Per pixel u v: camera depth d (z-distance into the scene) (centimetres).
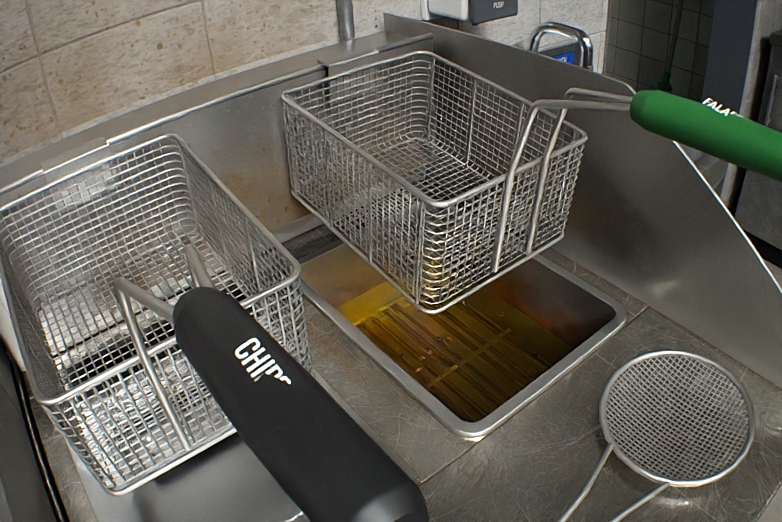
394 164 72.9
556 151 49.5
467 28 89.4
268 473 46.9
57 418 32.6
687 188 51.8
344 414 16.5
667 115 33.4
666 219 55.4
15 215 45.5
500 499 45.2
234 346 18.4
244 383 17.1
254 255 45.6
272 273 44.0
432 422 51.7
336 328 61.8
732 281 51.7
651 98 34.3
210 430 50.5
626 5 262.9
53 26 51.6
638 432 48.5
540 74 60.1
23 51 50.6
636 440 47.7
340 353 58.9
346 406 52.5
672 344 57.2
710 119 31.4
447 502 45.3
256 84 55.8
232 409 17.2
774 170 29.0
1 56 49.1
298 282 39.0
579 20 105.5
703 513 42.1
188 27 62.3
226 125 55.9
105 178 49.0
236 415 17.0
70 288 51.1
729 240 50.2
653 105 34.1
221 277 69.5
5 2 46.5
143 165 52.2
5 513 30.7
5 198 44.1
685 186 51.9
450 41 68.6
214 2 62.8
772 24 173.1
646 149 53.7
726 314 53.7
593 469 46.7
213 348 18.6
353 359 58.2
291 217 66.6
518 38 97.6
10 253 45.3
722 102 185.1
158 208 54.6
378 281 79.9
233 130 56.7
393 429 51.3
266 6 67.3
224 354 18.2
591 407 51.9
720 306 54.0
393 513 13.5
